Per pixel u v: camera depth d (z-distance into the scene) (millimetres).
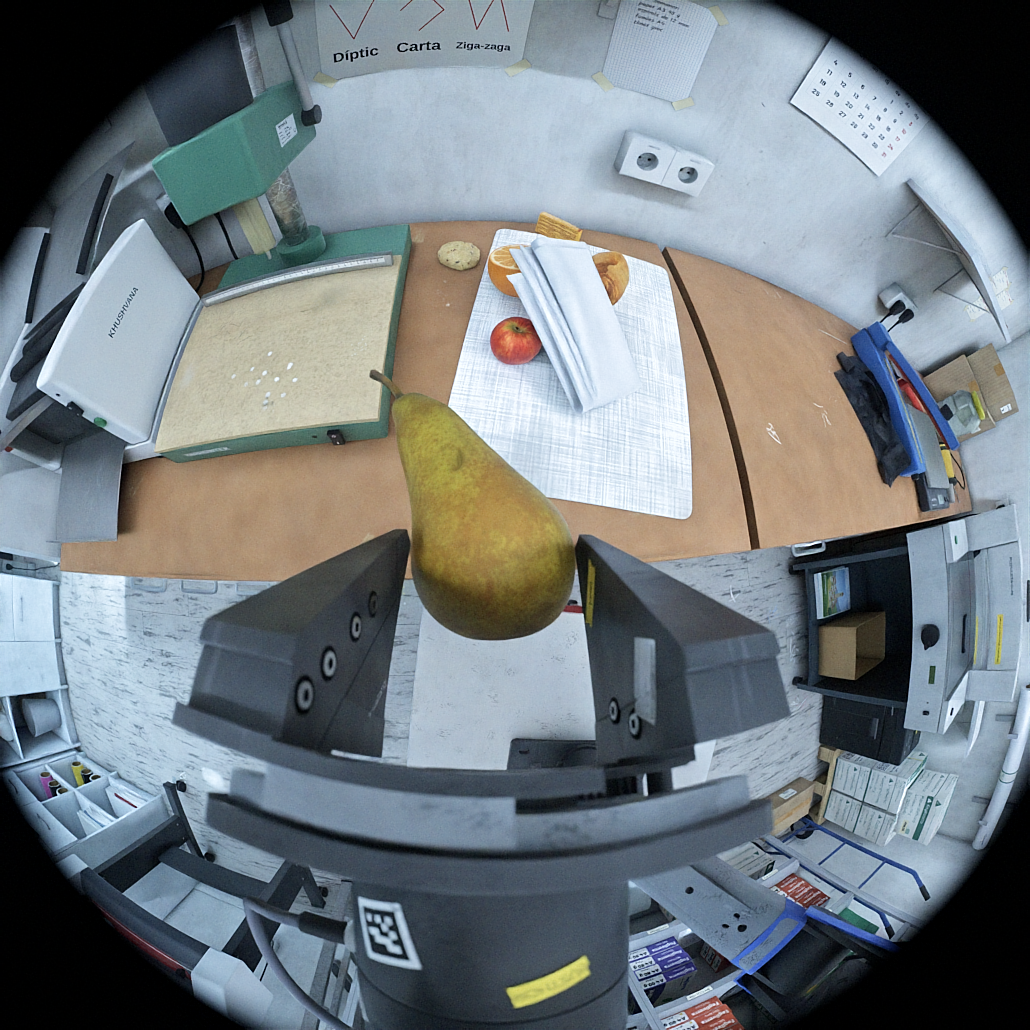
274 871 847
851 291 567
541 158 401
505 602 129
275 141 163
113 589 1001
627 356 437
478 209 512
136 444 310
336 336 373
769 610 1411
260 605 63
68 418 218
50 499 269
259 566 368
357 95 223
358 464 409
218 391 340
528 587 130
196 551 356
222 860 787
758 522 466
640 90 241
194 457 360
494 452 160
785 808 1078
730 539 453
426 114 291
